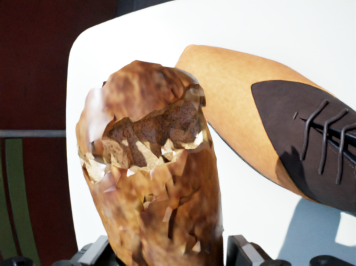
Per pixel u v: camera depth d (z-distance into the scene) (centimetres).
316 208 19.0
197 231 7.8
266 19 21.0
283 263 6.8
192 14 24.2
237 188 22.3
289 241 19.9
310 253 18.9
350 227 17.2
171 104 8.0
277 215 20.6
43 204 79.5
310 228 19.1
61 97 90.0
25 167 73.1
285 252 20.0
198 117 8.7
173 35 25.1
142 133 8.4
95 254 8.3
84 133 7.8
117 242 8.2
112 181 7.8
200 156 7.9
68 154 31.6
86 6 98.2
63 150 91.4
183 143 8.6
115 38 28.4
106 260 9.1
